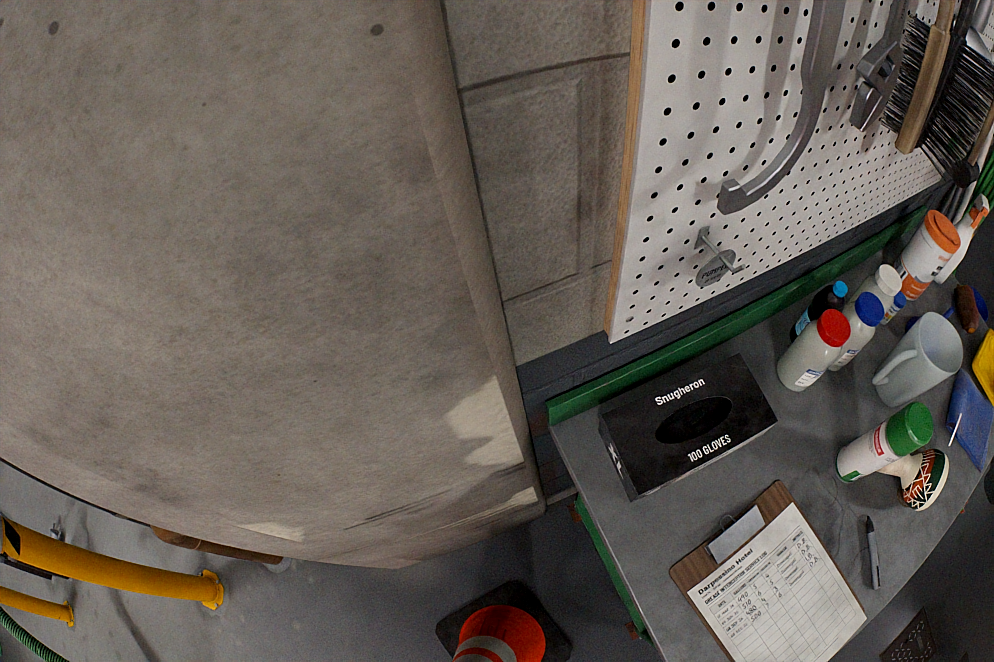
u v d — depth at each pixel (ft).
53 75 0.217
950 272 2.211
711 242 1.254
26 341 0.433
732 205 0.861
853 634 1.320
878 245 2.446
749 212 1.290
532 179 0.937
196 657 3.383
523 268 1.176
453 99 0.668
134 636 3.305
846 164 1.305
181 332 0.691
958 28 0.632
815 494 1.792
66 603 3.166
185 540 2.783
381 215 0.728
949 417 1.787
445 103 0.651
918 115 0.843
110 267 0.494
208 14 0.325
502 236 1.045
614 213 1.142
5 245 0.297
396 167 0.664
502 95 0.736
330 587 4.192
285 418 1.088
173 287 0.608
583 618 3.933
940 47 0.620
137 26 0.270
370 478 1.682
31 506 4.189
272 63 0.431
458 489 2.301
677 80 0.764
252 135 0.497
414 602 4.117
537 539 4.467
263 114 0.482
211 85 0.404
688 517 1.842
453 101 0.670
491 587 4.197
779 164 0.822
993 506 3.351
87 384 0.619
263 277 0.705
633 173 0.962
